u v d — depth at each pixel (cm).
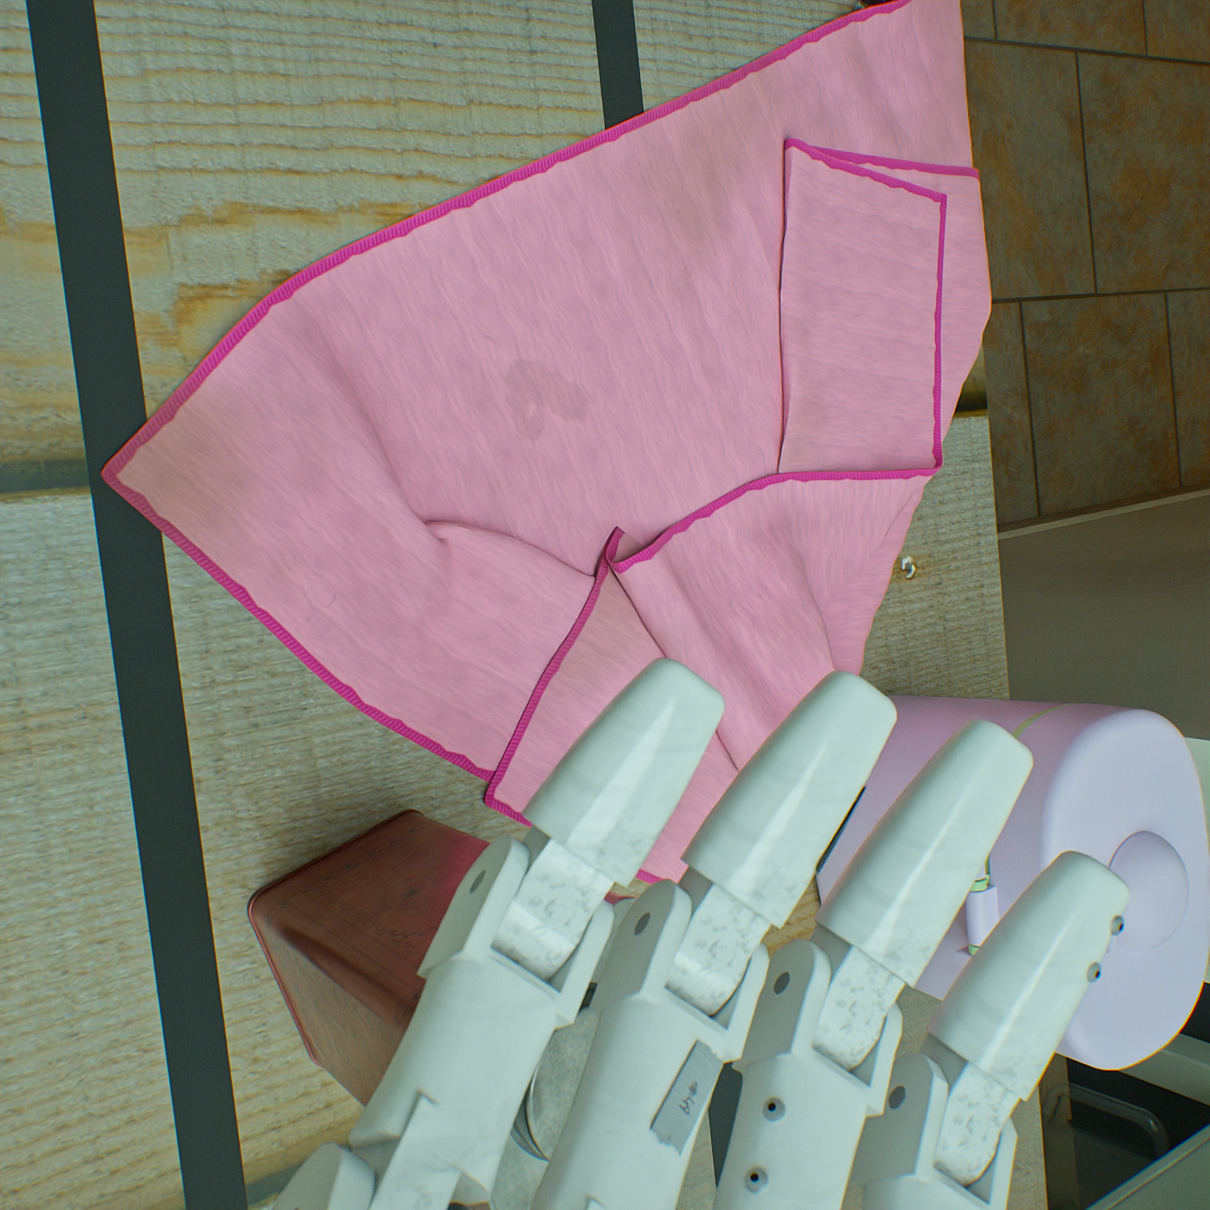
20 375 36.7
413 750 43.8
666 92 49.0
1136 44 183.4
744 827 14.1
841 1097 14.0
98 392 37.9
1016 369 170.7
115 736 38.4
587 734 13.6
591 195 47.1
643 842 13.4
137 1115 39.0
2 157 36.3
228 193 39.9
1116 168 181.6
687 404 49.8
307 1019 40.0
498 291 45.1
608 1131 12.5
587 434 47.3
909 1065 15.3
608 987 14.0
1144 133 185.0
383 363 42.7
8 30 36.3
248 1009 40.8
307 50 41.2
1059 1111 113.0
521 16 45.5
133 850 38.8
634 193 48.1
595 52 47.2
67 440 37.4
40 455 37.0
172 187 38.9
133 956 38.8
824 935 15.3
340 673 42.1
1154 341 187.6
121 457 38.1
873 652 55.9
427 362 43.6
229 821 40.4
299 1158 41.9
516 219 45.4
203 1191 40.2
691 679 13.5
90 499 37.8
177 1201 39.7
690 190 49.6
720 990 13.9
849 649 53.9
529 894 13.0
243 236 40.2
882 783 49.4
